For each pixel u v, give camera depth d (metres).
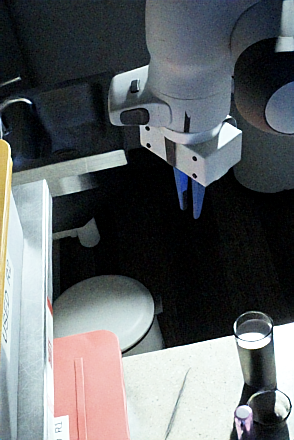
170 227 2.999
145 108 0.821
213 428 1.218
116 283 2.029
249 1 0.744
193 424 1.231
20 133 2.054
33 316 0.825
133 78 0.851
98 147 1.932
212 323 2.596
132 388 1.309
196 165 0.862
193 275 2.782
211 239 2.904
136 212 3.105
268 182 2.965
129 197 3.186
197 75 0.780
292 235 2.836
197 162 0.857
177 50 0.754
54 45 2.917
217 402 1.254
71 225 2.102
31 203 0.975
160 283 2.783
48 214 0.979
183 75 0.780
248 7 0.749
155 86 0.809
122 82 0.853
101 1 2.821
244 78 0.703
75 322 1.944
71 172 1.937
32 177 1.936
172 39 0.747
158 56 0.773
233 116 2.847
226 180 3.148
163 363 1.337
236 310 2.618
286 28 0.707
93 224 2.285
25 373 0.767
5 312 0.747
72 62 2.970
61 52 2.939
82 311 1.964
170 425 1.231
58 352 1.239
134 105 0.822
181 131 0.832
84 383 1.182
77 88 2.195
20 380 0.762
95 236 2.308
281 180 2.952
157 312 1.957
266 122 0.714
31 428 0.715
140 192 3.196
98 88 2.182
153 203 3.127
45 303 0.846
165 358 1.344
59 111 2.231
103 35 2.910
